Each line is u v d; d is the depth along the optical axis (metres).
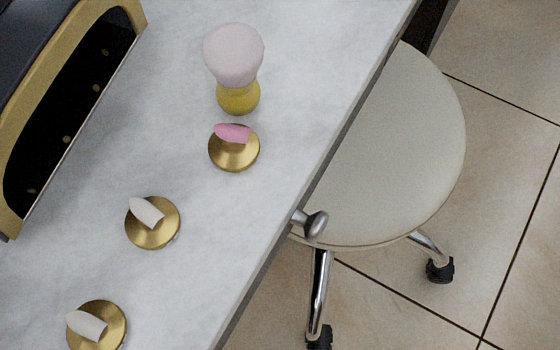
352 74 0.457
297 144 0.432
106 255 0.398
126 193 0.416
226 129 0.400
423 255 1.177
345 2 0.485
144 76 0.456
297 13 0.481
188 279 0.391
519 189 1.235
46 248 0.400
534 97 1.326
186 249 0.400
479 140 1.282
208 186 0.418
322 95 0.449
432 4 1.028
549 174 1.249
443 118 0.778
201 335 0.376
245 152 0.418
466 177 1.246
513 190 1.234
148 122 0.440
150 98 0.448
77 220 0.408
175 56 0.464
